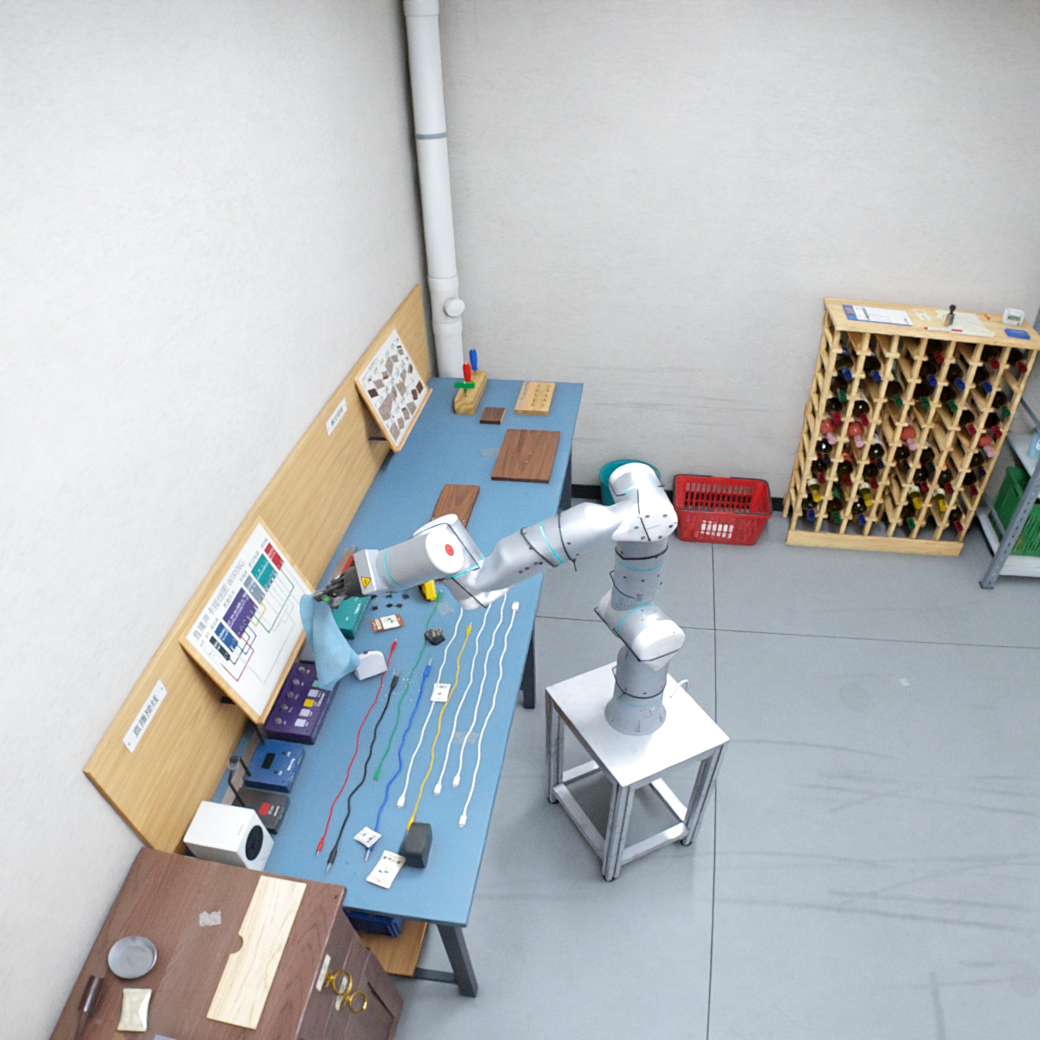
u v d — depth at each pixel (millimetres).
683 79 2597
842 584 3448
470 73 2687
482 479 2816
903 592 3390
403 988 2112
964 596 3350
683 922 2258
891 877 2322
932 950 2105
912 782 2609
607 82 2646
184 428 1614
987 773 2608
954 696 2905
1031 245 2773
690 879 2377
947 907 2215
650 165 2846
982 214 2734
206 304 1634
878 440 3337
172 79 1348
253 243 1797
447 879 1626
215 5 1424
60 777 1266
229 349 1761
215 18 1437
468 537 1676
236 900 1405
